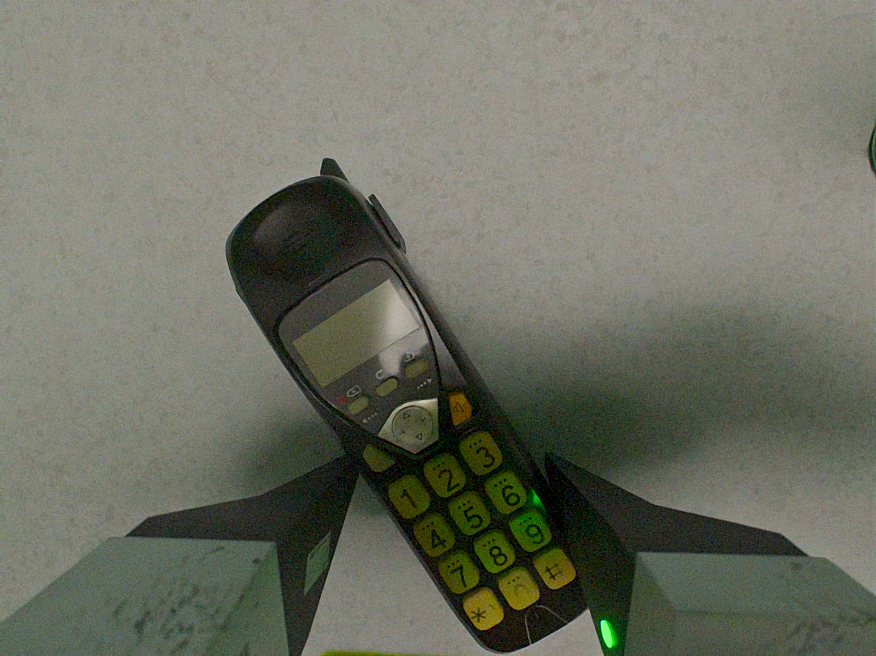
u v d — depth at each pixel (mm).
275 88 124
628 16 120
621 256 126
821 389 128
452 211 126
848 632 51
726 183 124
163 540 66
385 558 135
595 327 128
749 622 51
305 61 123
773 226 124
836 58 120
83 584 56
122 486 135
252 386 132
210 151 126
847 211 124
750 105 122
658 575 58
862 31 119
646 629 59
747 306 126
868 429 129
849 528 131
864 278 125
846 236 124
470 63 122
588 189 125
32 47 125
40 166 128
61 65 125
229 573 58
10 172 128
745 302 126
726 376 128
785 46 120
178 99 125
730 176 123
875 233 124
